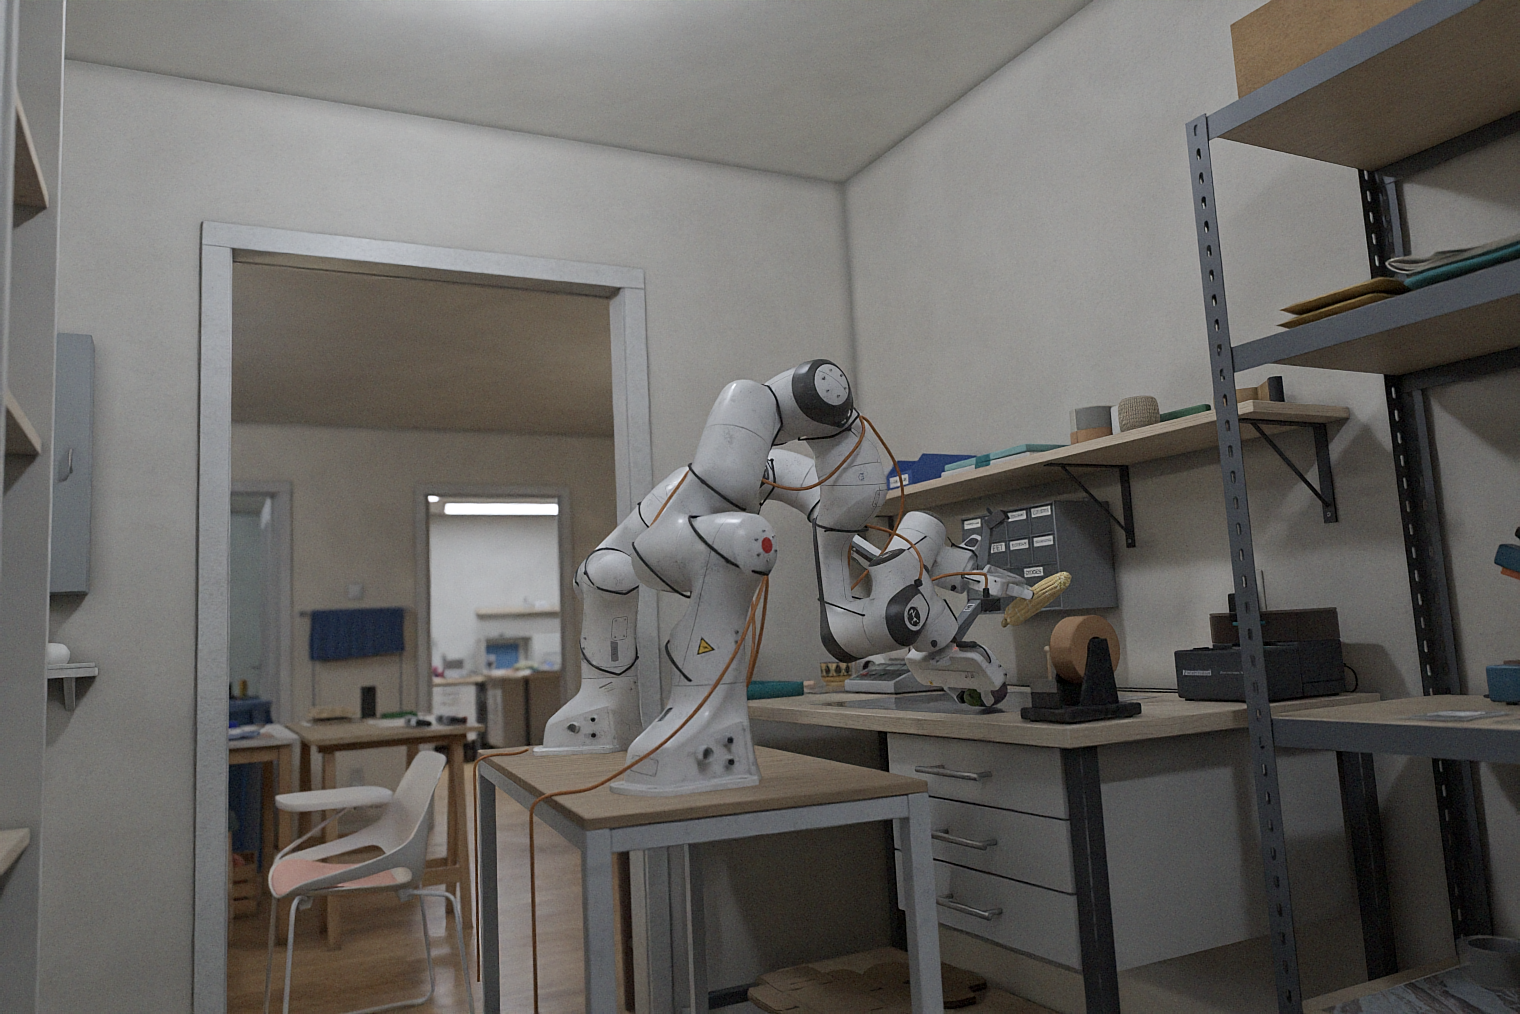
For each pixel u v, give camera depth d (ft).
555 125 9.881
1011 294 9.141
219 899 8.066
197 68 8.624
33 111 5.000
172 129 8.667
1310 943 6.651
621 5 8.076
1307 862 6.029
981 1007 8.453
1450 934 5.916
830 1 8.166
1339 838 6.169
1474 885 5.809
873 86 9.478
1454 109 5.558
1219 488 7.274
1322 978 6.578
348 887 9.551
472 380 19.036
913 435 10.359
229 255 8.697
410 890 9.881
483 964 7.358
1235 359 5.377
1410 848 6.114
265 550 22.677
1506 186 5.704
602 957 4.348
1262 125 5.625
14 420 4.157
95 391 8.185
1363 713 5.128
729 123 10.020
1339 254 6.531
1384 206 6.248
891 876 10.231
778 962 10.020
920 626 5.936
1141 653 7.854
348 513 21.983
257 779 18.227
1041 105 8.842
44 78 5.038
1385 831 6.243
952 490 8.930
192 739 8.164
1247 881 5.808
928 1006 4.807
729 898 9.891
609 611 7.089
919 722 6.252
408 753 17.608
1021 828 5.602
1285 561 6.830
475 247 9.644
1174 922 5.544
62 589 7.663
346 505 21.986
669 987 9.489
